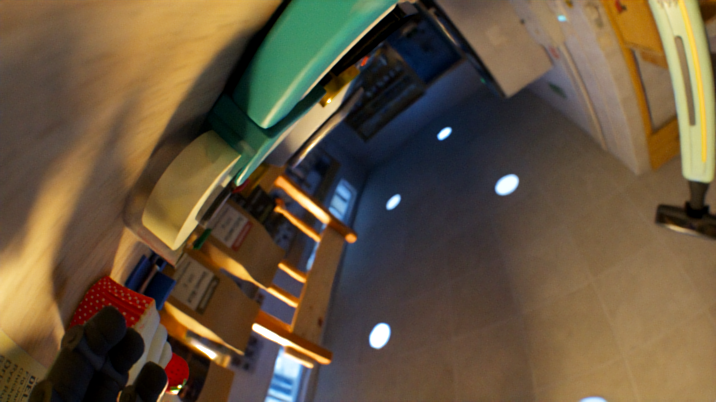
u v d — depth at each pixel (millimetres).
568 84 2097
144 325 96
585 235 1817
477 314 2091
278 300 3090
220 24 65
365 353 2662
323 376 2809
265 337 2666
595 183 2012
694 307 906
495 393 1522
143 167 86
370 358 2567
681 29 185
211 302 347
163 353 105
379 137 6200
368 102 5650
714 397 524
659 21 207
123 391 56
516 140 3260
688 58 207
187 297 316
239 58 104
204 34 62
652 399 808
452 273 2604
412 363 2175
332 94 320
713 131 246
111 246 89
